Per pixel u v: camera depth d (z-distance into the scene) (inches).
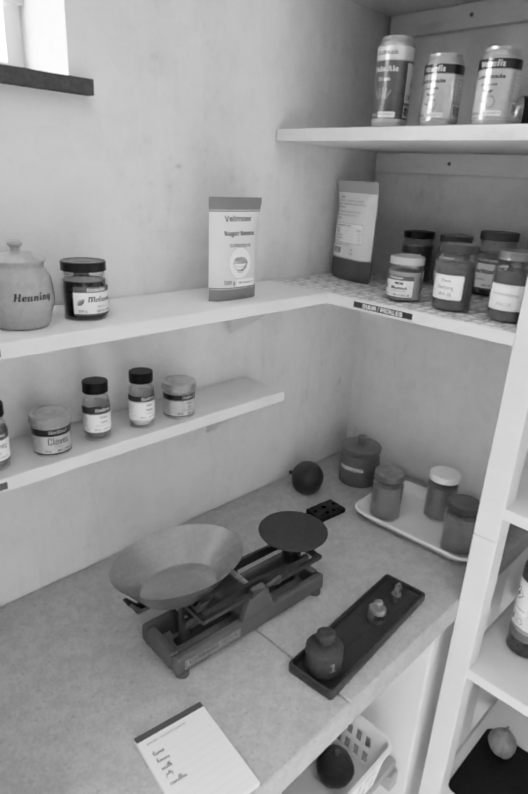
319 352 57.88
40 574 41.74
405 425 60.04
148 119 37.57
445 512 52.06
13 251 30.00
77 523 42.78
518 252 36.29
